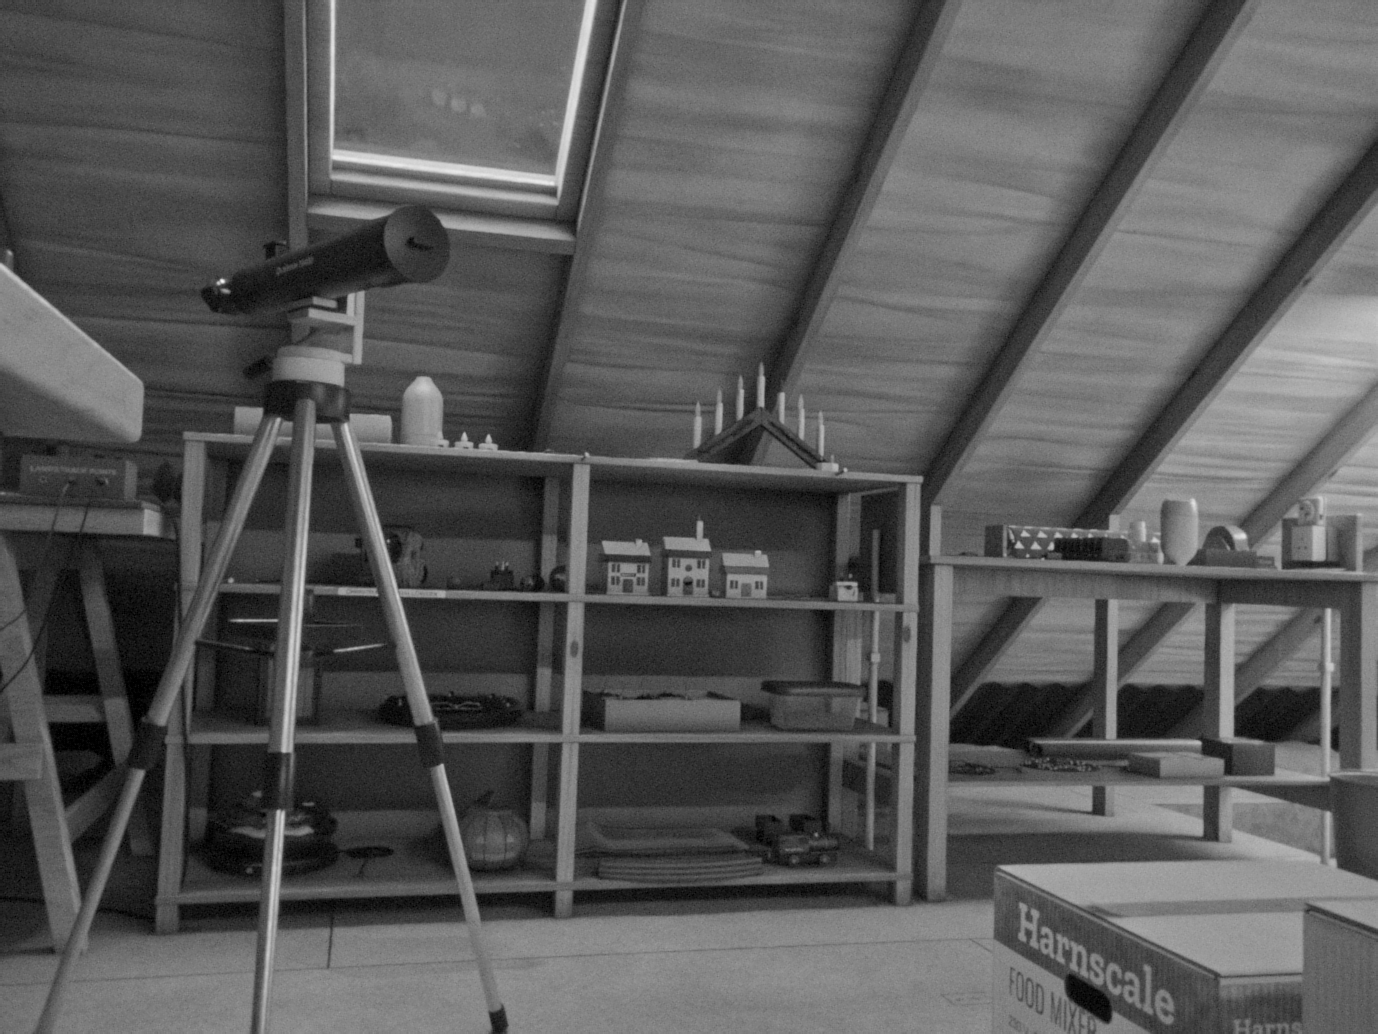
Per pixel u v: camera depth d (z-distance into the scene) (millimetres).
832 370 3291
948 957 2297
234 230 2705
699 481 2875
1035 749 3253
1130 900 1281
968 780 2836
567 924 2419
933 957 2293
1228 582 3470
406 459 2563
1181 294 3220
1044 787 4295
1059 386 3454
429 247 1476
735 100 2590
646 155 2676
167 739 2285
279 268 1643
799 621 3081
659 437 3427
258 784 2742
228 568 2744
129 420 362
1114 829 3590
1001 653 4461
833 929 2451
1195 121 2783
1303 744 5282
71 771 3834
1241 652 4886
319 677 2501
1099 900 1277
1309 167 2931
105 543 3513
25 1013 1873
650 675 2979
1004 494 3836
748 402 3358
